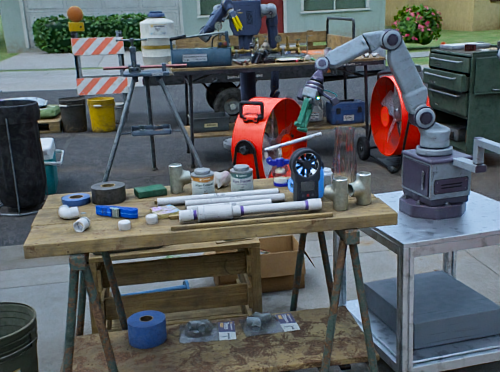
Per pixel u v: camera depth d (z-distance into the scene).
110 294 2.969
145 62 7.583
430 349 2.397
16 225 4.477
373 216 1.922
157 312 2.298
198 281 3.416
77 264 1.797
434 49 5.866
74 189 5.303
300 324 2.336
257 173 4.295
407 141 5.311
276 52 6.473
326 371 2.050
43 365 2.695
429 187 2.367
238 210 1.906
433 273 2.784
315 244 3.895
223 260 2.639
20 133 4.582
